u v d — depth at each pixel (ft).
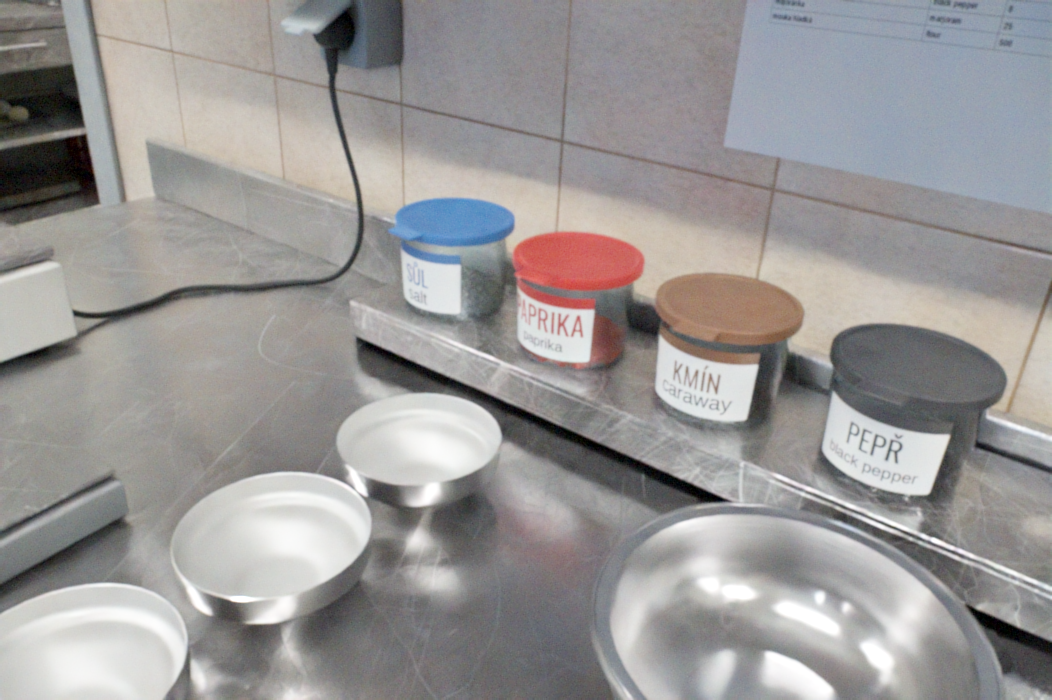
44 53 9.072
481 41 2.784
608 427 2.215
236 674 1.636
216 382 2.575
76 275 3.214
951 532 1.801
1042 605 1.686
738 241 2.479
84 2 4.066
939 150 2.066
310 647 1.701
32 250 2.560
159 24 3.818
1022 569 1.708
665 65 2.426
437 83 2.959
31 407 2.417
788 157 2.292
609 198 2.696
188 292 3.122
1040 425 2.038
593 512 2.105
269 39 3.409
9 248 2.560
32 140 9.419
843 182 2.239
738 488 2.033
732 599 1.785
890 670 1.628
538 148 2.795
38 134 9.500
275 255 3.459
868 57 2.092
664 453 2.132
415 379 2.637
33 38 8.943
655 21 2.399
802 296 2.419
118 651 1.610
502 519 2.068
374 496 1.955
